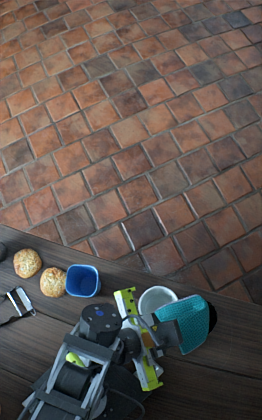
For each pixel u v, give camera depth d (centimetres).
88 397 46.3
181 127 182.2
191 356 74.9
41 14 217.6
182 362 74.6
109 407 66.8
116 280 81.2
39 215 172.5
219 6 210.6
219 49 197.8
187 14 209.0
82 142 183.6
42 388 46.5
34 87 196.6
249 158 175.4
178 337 54.8
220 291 156.6
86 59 200.6
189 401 71.7
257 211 166.4
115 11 213.6
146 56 198.5
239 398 70.9
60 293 79.9
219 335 75.9
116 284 80.9
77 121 187.2
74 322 78.8
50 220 171.3
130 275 81.3
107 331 49.8
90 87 193.6
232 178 172.2
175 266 161.1
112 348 51.0
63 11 216.9
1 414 72.4
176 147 178.8
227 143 178.0
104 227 169.2
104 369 47.2
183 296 79.1
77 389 46.7
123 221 169.1
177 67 194.5
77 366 49.7
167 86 190.8
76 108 189.8
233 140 178.9
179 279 159.2
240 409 70.1
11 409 72.8
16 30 214.4
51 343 77.5
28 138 186.7
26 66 202.8
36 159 182.4
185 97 187.8
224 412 70.2
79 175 177.4
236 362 73.6
